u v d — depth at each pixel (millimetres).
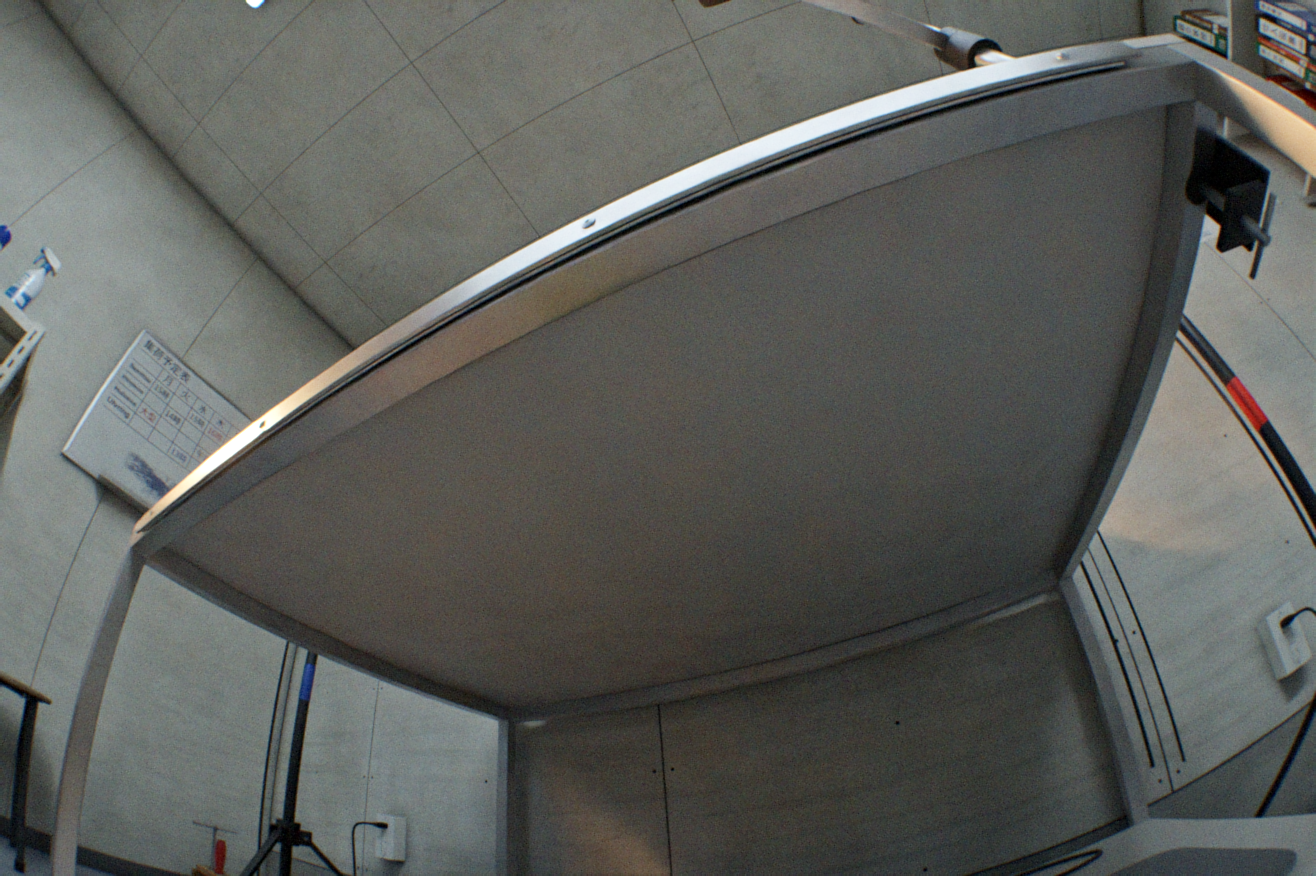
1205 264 908
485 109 1742
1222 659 539
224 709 1325
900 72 1652
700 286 336
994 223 298
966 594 797
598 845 904
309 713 1478
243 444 386
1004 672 770
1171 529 715
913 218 299
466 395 395
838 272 331
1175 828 339
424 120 1740
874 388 414
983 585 777
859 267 328
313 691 1530
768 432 448
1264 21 525
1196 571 647
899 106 226
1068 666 711
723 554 603
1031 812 606
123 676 1038
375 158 1825
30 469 927
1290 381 648
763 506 533
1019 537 655
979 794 671
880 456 484
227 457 394
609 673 925
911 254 319
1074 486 566
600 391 402
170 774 1038
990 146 230
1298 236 732
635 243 278
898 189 284
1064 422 463
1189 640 598
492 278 304
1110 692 603
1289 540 536
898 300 348
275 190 1838
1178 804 460
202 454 1574
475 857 978
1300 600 473
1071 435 482
